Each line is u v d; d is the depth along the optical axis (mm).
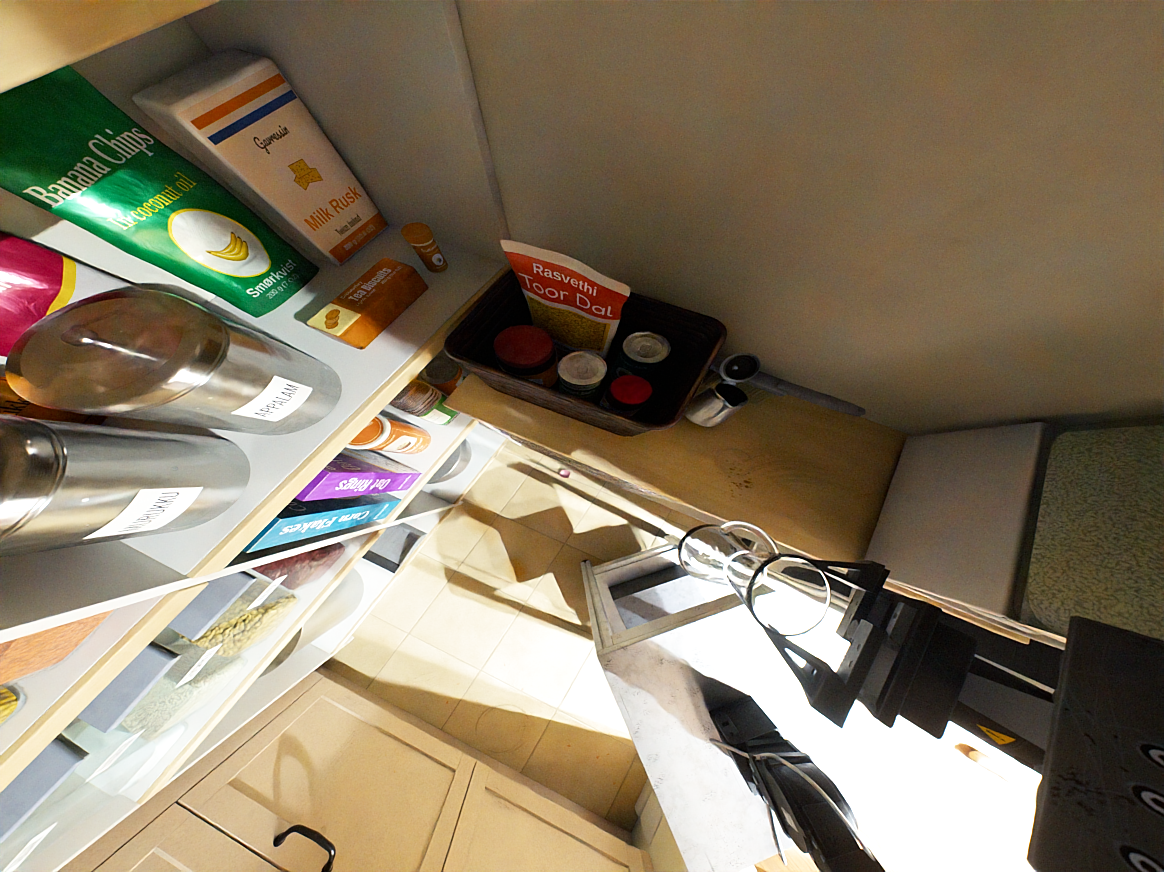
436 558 1086
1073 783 98
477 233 417
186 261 318
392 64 252
